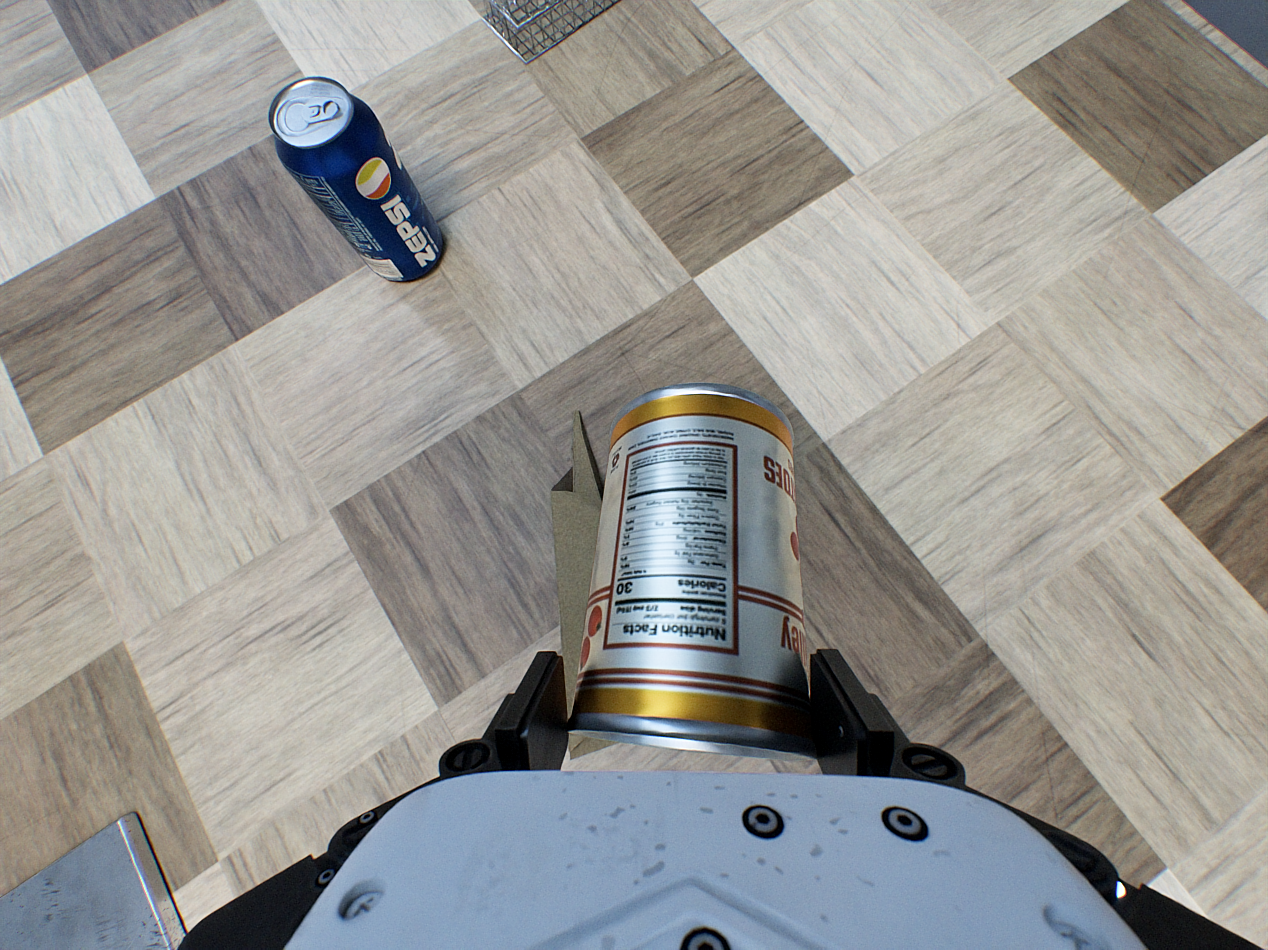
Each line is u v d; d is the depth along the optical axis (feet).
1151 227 1.262
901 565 1.111
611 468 0.589
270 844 1.036
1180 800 1.000
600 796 0.246
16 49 1.504
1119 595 1.083
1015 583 1.095
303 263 1.319
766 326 1.240
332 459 1.205
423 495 1.179
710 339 1.238
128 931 0.978
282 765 1.067
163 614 1.141
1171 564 1.093
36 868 1.041
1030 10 1.414
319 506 1.181
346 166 0.950
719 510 0.484
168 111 1.437
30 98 1.463
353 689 1.094
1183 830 0.989
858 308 1.242
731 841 0.215
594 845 0.217
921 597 1.096
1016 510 1.128
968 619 1.083
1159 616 1.072
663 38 1.434
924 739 1.037
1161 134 1.317
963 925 0.178
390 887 0.207
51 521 1.195
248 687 1.102
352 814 1.043
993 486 1.141
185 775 1.069
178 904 1.019
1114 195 1.284
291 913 0.271
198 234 1.348
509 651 1.100
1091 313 1.220
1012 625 1.078
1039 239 1.265
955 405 1.183
